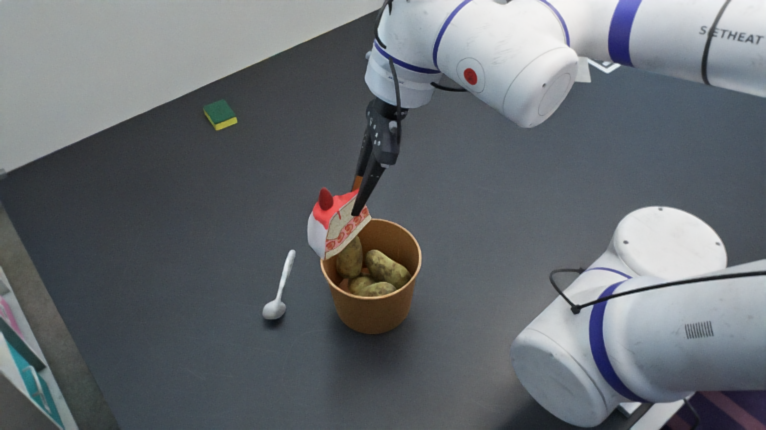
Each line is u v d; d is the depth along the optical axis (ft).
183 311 3.907
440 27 2.307
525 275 4.049
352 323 3.731
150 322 3.858
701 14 2.063
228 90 5.392
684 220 3.049
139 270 4.124
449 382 3.563
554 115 5.104
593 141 4.889
